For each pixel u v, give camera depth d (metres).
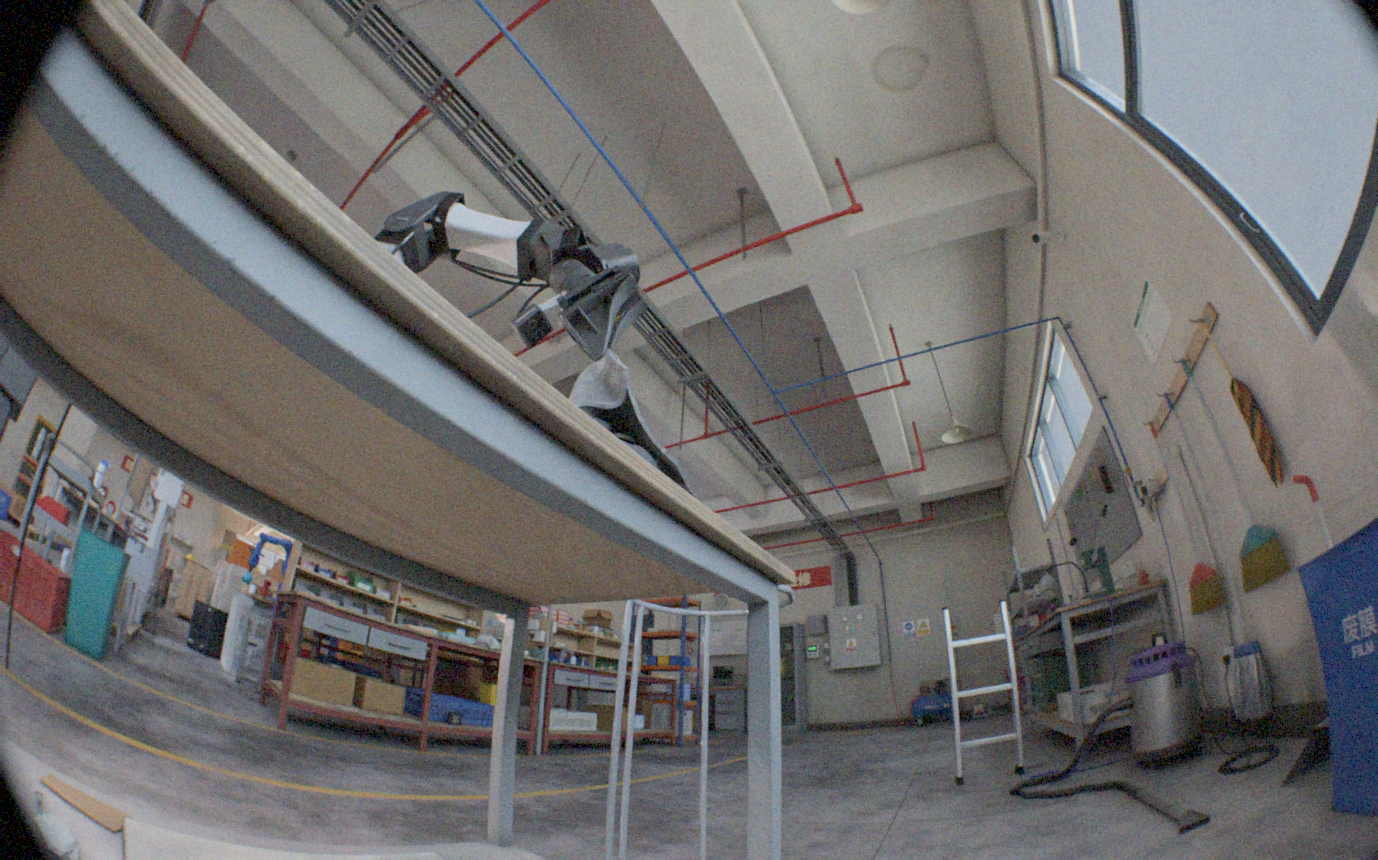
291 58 1.394
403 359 0.210
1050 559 4.240
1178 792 0.720
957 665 6.032
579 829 1.346
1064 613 1.944
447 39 1.945
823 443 6.403
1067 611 1.939
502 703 0.735
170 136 0.072
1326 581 0.331
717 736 6.010
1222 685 1.050
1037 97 1.646
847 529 7.335
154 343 0.182
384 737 2.240
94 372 0.183
